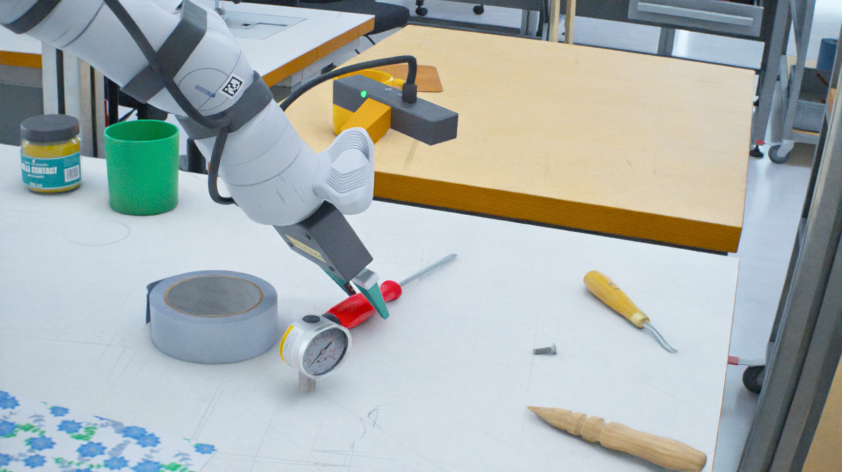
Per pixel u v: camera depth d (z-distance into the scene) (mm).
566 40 3629
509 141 1553
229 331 926
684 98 1837
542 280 1135
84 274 1082
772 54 3684
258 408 879
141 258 1126
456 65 1937
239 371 931
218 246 1165
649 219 1336
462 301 1080
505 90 1803
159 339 948
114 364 925
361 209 851
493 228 1256
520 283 1126
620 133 1624
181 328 924
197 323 918
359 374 939
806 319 1250
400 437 854
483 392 924
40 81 1941
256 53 1868
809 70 4215
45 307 1011
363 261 940
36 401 859
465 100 1733
